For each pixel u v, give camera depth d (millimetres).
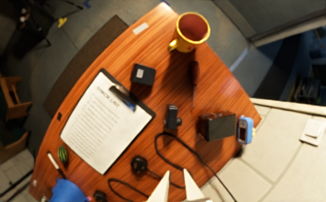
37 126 1012
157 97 371
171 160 386
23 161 701
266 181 242
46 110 1044
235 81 412
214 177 424
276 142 317
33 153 914
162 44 367
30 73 966
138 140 367
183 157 392
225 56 1374
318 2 276
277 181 209
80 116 330
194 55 384
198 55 386
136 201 372
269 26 970
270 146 329
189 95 386
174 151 386
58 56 1060
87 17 1099
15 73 871
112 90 336
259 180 265
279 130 339
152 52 364
